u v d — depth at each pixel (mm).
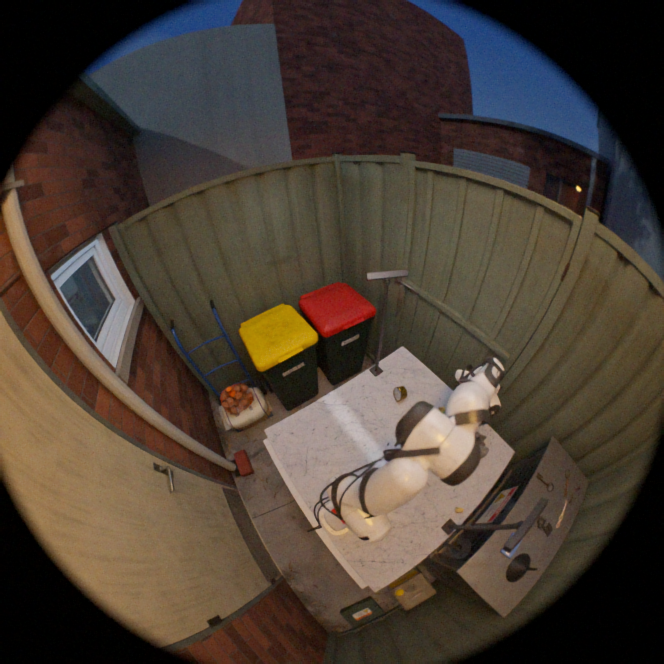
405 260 1271
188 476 926
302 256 1760
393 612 543
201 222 1162
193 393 1769
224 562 600
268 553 1051
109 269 944
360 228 1586
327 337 1562
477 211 716
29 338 210
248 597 468
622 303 213
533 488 460
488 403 399
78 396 409
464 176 654
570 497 311
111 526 237
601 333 336
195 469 1058
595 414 373
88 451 343
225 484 1319
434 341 1369
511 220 587
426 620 315
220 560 591
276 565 983
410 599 520
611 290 261
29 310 217
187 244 1209
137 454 617
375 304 1884
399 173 979
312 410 1102
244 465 1581
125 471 480
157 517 476
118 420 606
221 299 1573
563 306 487
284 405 1892
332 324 1551
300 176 1306
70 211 434
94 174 604
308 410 1104
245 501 1400
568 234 373
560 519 265
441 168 727
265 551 1040
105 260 897
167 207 984
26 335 196
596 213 209
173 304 1362
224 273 1489
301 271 1844
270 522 1272
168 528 484
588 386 425
